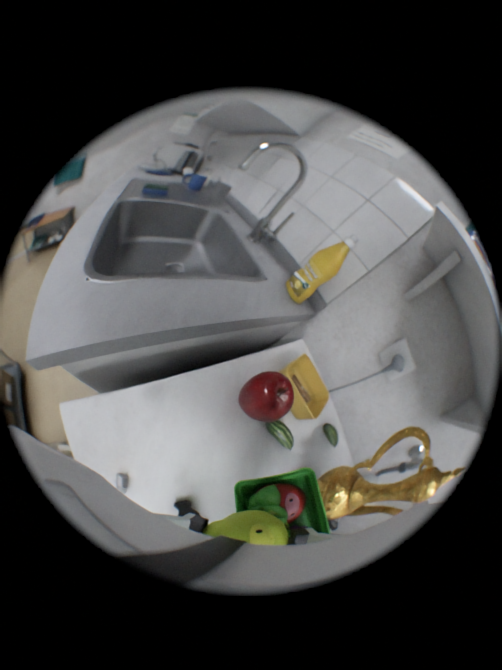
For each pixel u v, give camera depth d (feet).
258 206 1.607
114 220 0.770
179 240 1.651
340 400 1.353
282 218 1.418
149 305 0.590
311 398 1.117
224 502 0.498
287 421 0.930
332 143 0.537
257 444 0.757
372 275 0.951
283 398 0.676
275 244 1.561
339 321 1.276
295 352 1.287
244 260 1.329
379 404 1.031
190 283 0.767
